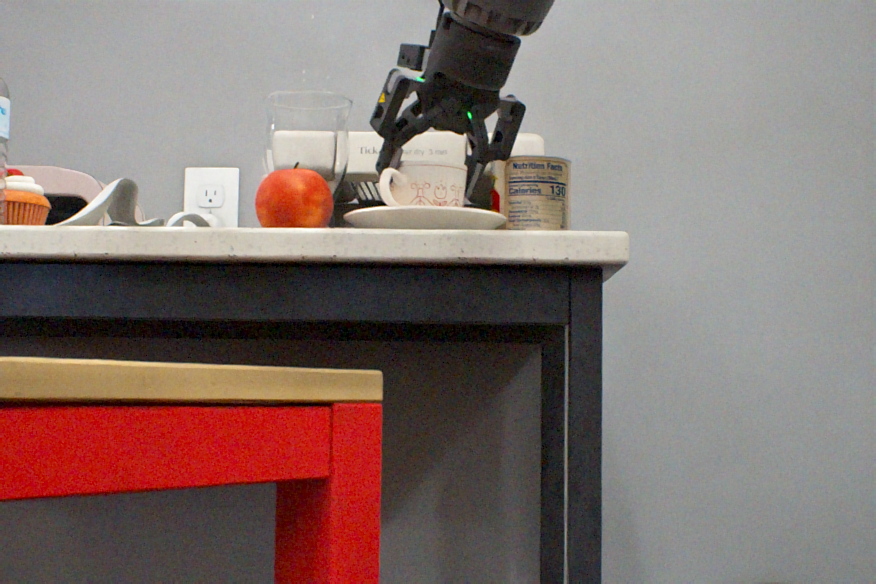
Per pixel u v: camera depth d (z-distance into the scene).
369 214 1.155
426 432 1.601
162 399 0.518
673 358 1.596
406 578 1.588
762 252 1.602
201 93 1.647
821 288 1.596
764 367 1.591
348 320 1.124
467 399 1.602
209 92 1.646
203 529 1.603
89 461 0.488
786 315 1.595
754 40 1.624
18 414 0.463
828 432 1.581
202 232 1.110
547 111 1.627
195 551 1.601
